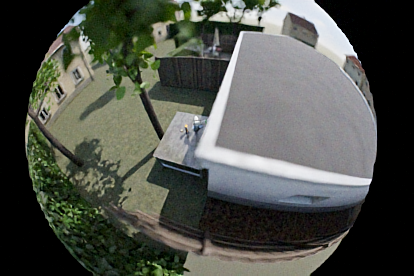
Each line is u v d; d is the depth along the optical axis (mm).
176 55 5973
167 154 3031
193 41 7624
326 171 812
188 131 3433
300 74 2027
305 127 1140
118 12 384
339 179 694
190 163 2875
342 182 665
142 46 1020
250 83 1648
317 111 1310
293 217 2510
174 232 1501
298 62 2583
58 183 1976
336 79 2406
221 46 9380
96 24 299
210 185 1981
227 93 1428
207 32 14386
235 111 1292
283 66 2194
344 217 1756
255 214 2744
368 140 899
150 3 203
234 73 1835
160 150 3104
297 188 1177
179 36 8501
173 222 2370
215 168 1151
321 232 1907
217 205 2971
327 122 1186
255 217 2696
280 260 710
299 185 966
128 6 426
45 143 3713
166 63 5220
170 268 1503
